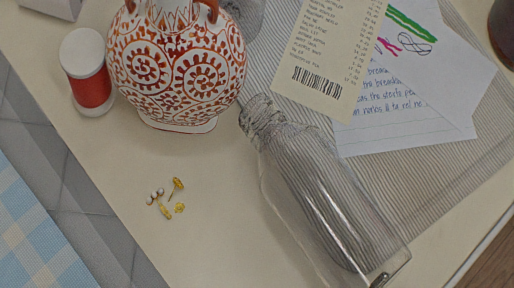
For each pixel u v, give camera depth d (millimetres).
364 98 388
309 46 400
